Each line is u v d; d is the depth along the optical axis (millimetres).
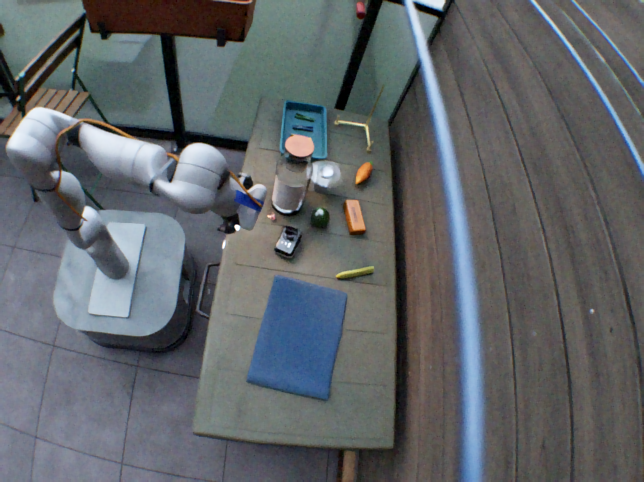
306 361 861
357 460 1245
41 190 530
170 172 1659
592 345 381
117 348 1240
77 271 1066
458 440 642
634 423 279
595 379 361
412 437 840
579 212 442
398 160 1329
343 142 1220
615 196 373
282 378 826
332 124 1252
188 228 1547
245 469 1157
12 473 909
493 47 705
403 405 939
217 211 616
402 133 1319
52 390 1113
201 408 765
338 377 861
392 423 832
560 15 466
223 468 1143
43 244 1360
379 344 922
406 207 1183
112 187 1560
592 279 403
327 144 1201
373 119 1312
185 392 1242
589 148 425
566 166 476
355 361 888
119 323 1028
